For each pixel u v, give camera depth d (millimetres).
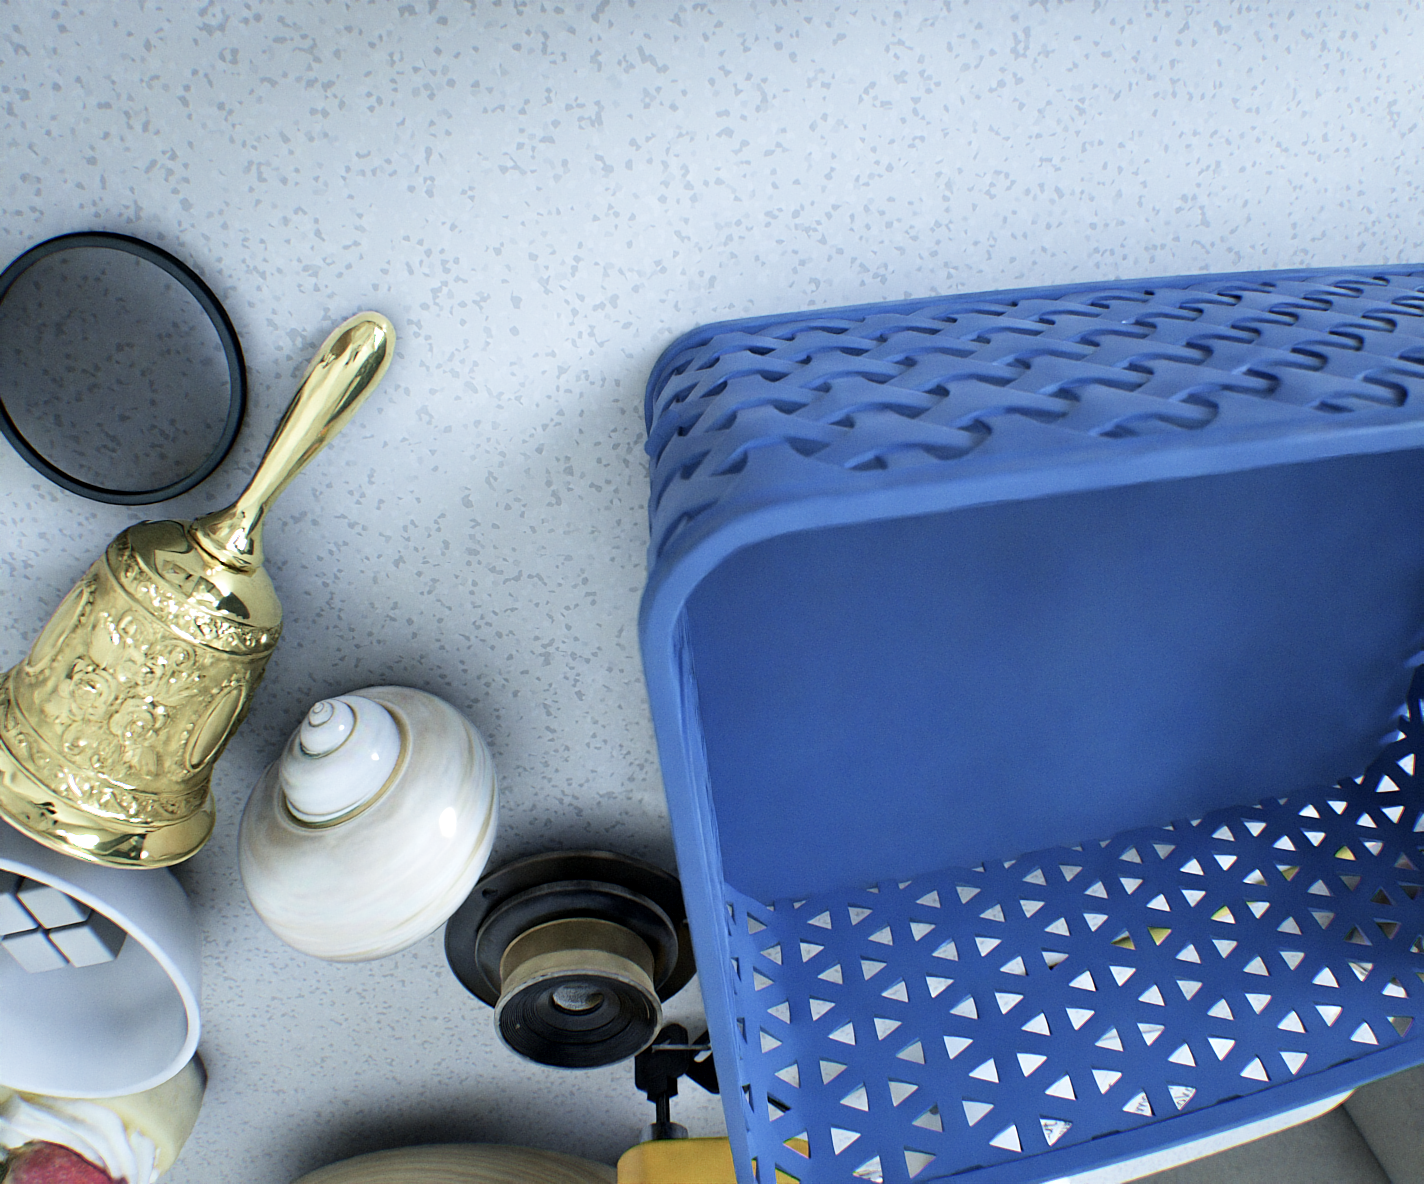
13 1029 267
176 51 175
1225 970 267
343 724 223
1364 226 224
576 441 231
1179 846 309
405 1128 368
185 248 196
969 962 283
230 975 311
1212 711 295
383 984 321
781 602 254
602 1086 365
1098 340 179
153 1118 296
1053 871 308
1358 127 210
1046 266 222
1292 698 297
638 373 225
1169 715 293
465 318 213
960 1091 249
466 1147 335
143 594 193
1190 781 310
